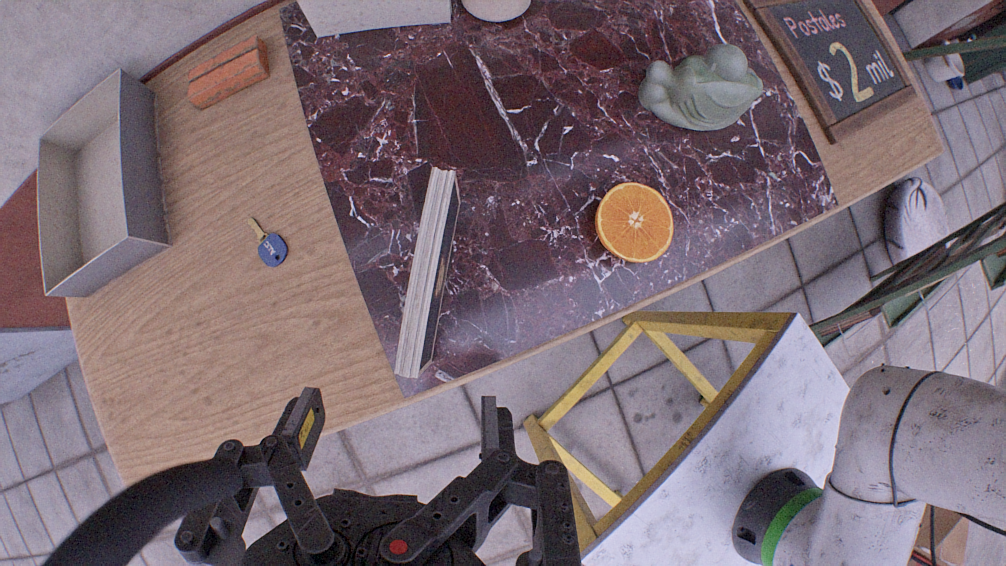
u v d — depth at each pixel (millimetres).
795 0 426
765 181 420
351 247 391
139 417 369
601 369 1140
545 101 407
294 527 114
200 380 377
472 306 395
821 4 435
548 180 404
